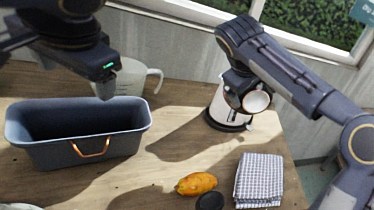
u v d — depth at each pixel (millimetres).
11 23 289
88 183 518
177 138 709
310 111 340
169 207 566
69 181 503
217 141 777
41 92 603
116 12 664
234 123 821
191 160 681
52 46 295
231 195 668
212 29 845
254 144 852
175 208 571
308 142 1758
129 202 531
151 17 711
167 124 726
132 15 687
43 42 291
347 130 320
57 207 464
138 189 559
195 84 917
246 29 372
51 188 480
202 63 899
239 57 376
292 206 746
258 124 939
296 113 1422
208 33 829
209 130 792
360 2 1043
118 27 691
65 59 316
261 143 873
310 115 346
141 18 703
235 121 818
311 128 1633
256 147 846
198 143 734
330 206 306
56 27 274
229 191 673
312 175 1985
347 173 312
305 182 1889
